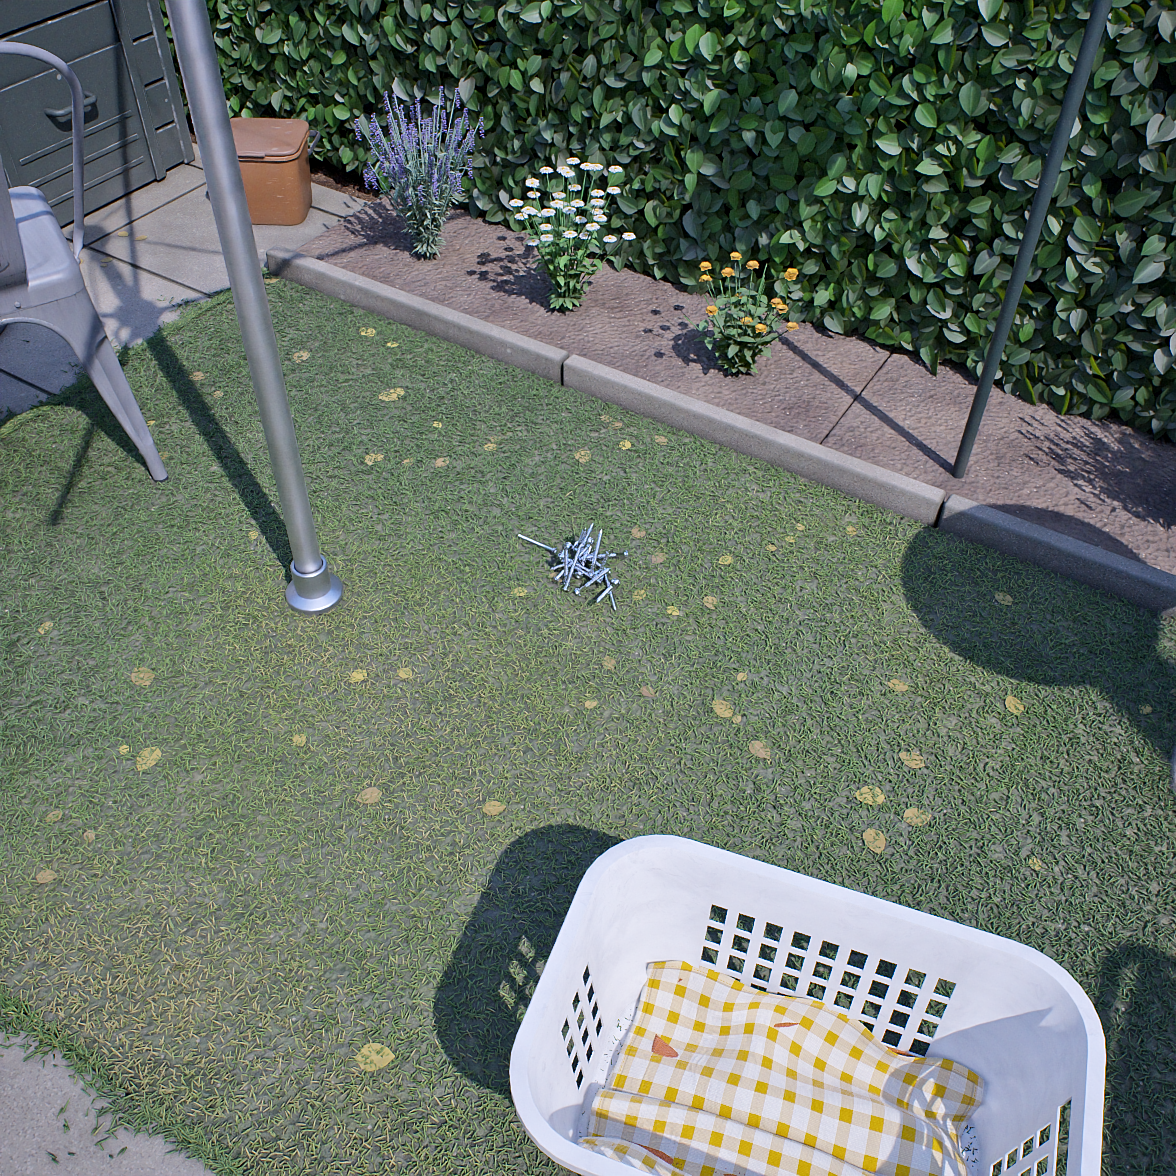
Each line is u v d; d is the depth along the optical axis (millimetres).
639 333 2590
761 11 2255
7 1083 1427
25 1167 1360
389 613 1998
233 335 2584
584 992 1349
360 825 1697
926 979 1347
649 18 2393
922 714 1854
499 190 2878
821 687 1897
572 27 2522
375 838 1681
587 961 1342
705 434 2344
